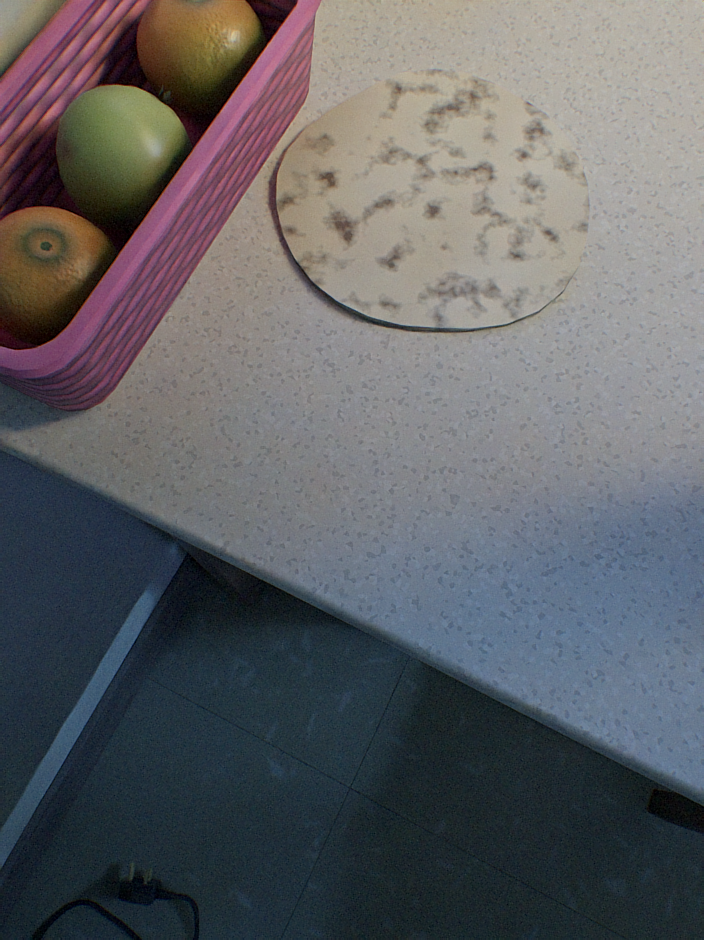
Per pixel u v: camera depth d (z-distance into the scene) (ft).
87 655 2.667
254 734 3.279
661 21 1.376
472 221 1.215
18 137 1.110
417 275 1.182
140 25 1.160
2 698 2.185
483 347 1.151
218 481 1.078
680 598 1.023
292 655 3.389
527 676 0.988
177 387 1.128
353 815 3.173
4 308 0.997
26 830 2.856
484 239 1.202
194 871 3.103
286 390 1.127
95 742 3.087
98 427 1.106
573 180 1.243
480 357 1.146
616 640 1.004
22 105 1.093
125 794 3.200
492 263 1.186
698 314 1.170
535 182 1.239
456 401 1.121
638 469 1.085
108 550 2.417
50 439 1.099
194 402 1.120
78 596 2.362
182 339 1.155
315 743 3.266
